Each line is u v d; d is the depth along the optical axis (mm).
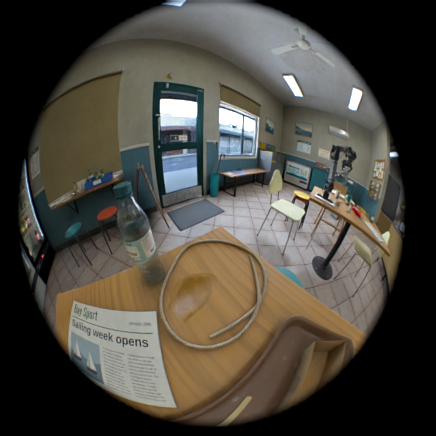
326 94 1090
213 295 222
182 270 273
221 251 331
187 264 290
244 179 3130
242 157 2902
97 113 728
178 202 2248
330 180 641
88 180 865
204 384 65
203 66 1266
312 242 1314
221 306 201
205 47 958
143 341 113
